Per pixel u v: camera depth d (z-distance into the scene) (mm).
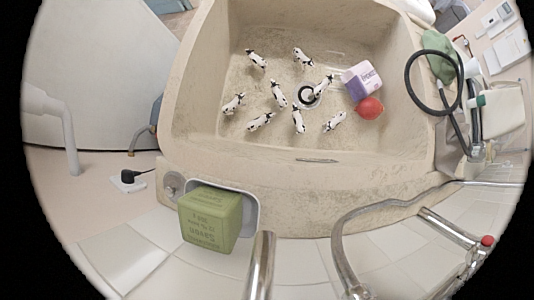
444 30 1297
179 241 111
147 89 467
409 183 189
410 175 193
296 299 53
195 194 144
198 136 306
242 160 205
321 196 193
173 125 220
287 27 479
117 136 307
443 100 211
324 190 195
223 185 182
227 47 417
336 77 442
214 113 391
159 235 102
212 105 374
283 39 471
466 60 272
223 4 325
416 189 184
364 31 420
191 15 1377
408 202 169
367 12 337
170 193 165
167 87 230
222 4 320
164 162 201
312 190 196
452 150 172
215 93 385
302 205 190
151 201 176
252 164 204
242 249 136
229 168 202
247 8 403
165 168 198
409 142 266
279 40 470
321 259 121
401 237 120
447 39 203
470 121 211
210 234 109
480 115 171
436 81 249
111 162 218
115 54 267
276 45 465
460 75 184
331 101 426
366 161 249
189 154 205
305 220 184
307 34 477
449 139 181
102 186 112
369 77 373
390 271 59
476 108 188
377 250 112
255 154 258
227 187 174
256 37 473
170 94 227
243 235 159
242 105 411
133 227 85
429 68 258
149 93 482
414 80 267
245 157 218
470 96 220
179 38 1302
